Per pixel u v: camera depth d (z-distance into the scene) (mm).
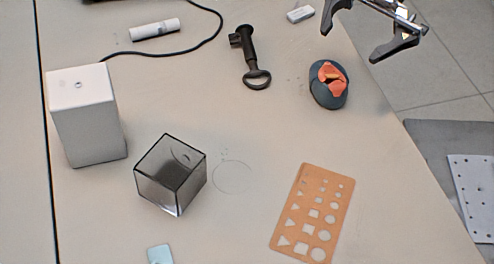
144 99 935
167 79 967
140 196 815
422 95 1959
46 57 991
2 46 1005
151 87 953
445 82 2003
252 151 874
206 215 798
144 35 1015
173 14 1077
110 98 739
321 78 917
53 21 1053
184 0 1106
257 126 906
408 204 822
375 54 797
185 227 785
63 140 778
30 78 957
